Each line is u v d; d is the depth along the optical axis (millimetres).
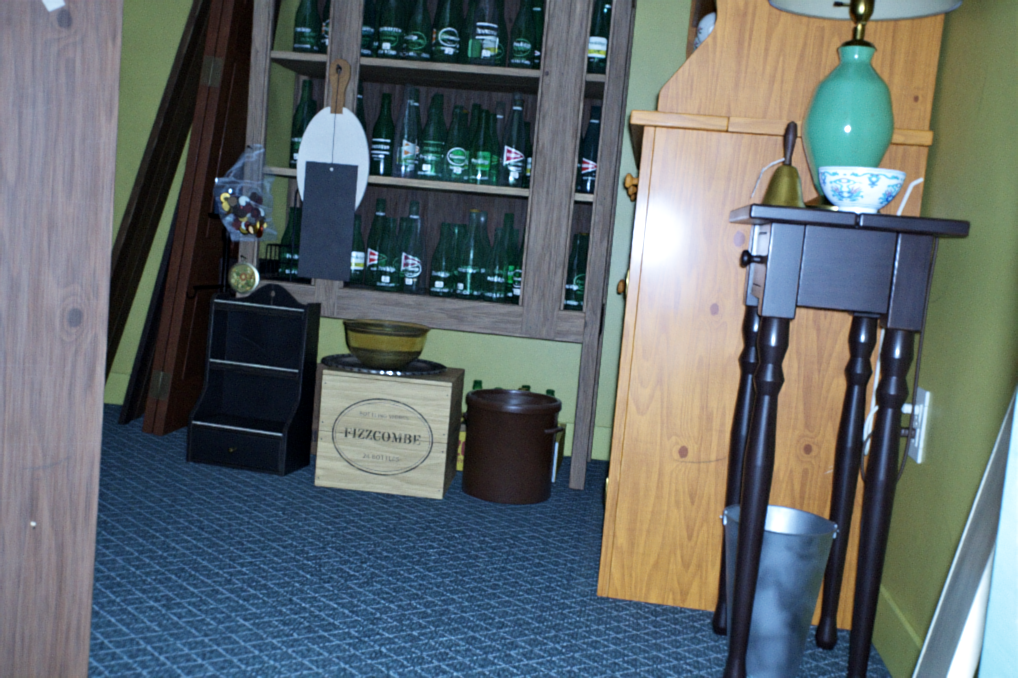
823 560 1628
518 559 2129
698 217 1872
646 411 1914
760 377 1525
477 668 1590
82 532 1177
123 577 1838
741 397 1773
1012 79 1452
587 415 2736
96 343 1159
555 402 2655
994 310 1424
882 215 1444
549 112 2682
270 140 2920
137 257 3175
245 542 2084
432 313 2769
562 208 2699
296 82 3108
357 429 2531
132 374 3019
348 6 2725
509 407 2513
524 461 2537
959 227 1431
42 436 1136
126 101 3251
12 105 1074
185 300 2899
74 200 1124
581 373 2728
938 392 1641
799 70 1842
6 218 1084
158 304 3010
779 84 1849
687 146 1863
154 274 3288
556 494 2684
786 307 1504
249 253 2817
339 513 2341
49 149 1102
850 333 1749
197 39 3013
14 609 1142
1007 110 1458
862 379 1740
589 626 1800
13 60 1069
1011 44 1472
